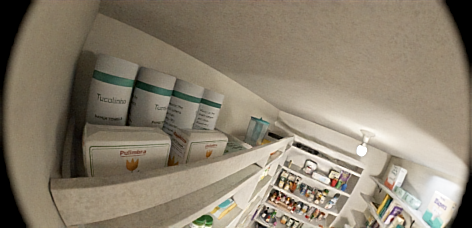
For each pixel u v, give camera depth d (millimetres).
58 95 87
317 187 1804
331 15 112
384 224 616
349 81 245
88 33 201
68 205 51
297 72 348
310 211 1598
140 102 327
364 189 1415
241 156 382
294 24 163
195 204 303
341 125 951
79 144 247
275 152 1117
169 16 235
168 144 239
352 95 306
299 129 2038
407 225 367
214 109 580
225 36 285
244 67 501
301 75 356
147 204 153
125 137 170
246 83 844
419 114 138
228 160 322
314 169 1765
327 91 383
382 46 100
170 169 190
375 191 1305
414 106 137
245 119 1253
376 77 167
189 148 291
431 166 328
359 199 1427
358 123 586
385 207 755
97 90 210
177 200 290
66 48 73
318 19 130
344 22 110
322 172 1799
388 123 322
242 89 1038
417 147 297
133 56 367
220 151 400
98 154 126
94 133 130
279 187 1797
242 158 394
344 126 927
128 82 270
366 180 1424
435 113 83
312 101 615
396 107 199
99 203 88
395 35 70
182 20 247
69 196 55
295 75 378
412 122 188
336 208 1470
